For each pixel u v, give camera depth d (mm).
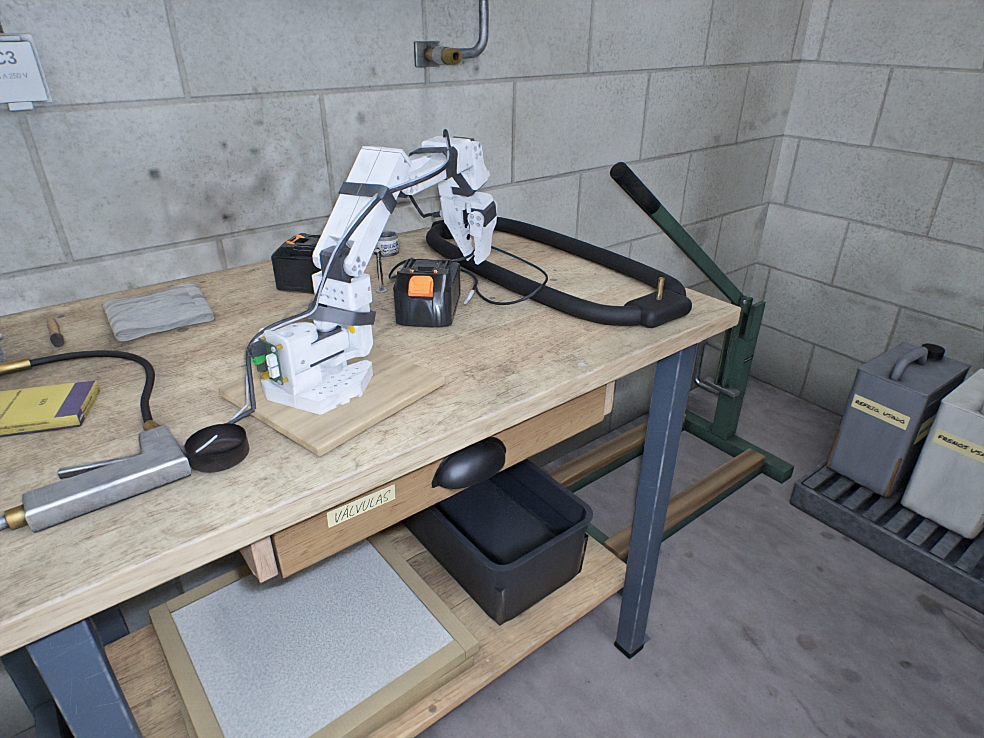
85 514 513
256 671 969
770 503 1641
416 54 1066
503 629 1088
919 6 1533
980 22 1453
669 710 1149
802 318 2006
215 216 974
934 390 1425
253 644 1011
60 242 862
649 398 1986
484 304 891
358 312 641
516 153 1288
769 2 1601
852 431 1570
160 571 479
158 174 904
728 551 1492
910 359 1456
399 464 592
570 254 1081
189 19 855
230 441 596
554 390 695
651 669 1221
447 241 1061
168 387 688
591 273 1001
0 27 730
